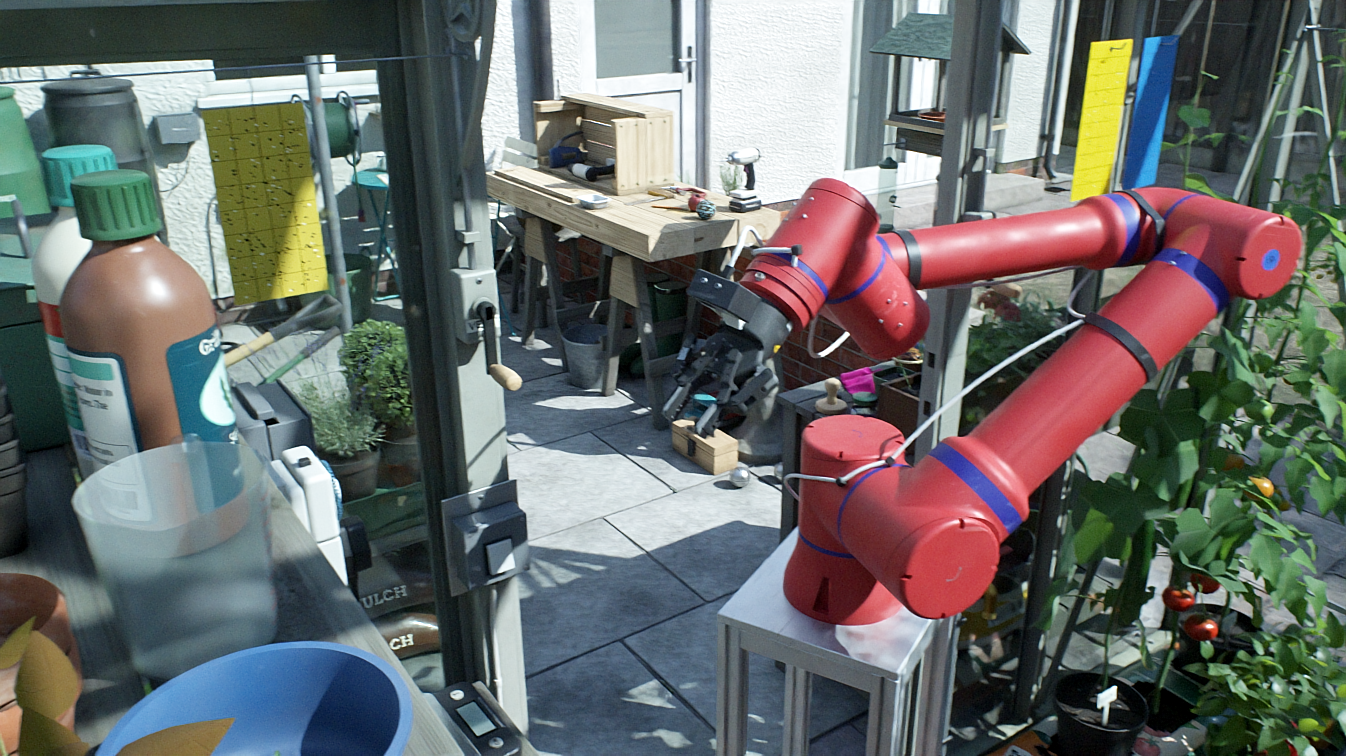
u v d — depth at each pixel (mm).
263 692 511
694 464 3858
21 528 686
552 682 2721
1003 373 2324
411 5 1195
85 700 557
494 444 1400
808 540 1645
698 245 3857
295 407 1058
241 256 1087
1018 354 1507
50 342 724
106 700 557
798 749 2061
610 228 3924
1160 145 1832
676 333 4530
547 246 4598
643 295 4037
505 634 1511
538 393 4481
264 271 1105
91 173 630
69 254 697
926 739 1903
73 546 700
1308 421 2154
